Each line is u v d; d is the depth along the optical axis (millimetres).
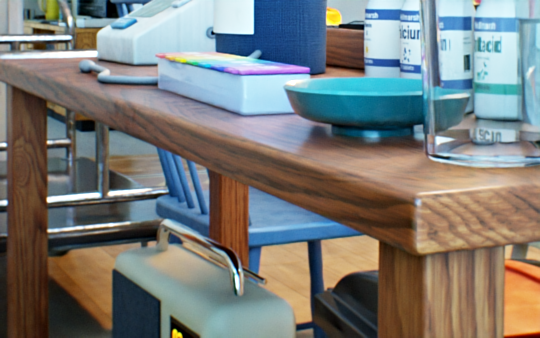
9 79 1039
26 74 964
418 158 447
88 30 6455
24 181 1103
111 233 2518
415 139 506
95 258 3393
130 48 1014
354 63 982
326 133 527
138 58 1010
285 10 888
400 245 375
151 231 2563
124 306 1045
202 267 1010
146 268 1020
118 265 1071
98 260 3367
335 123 505
